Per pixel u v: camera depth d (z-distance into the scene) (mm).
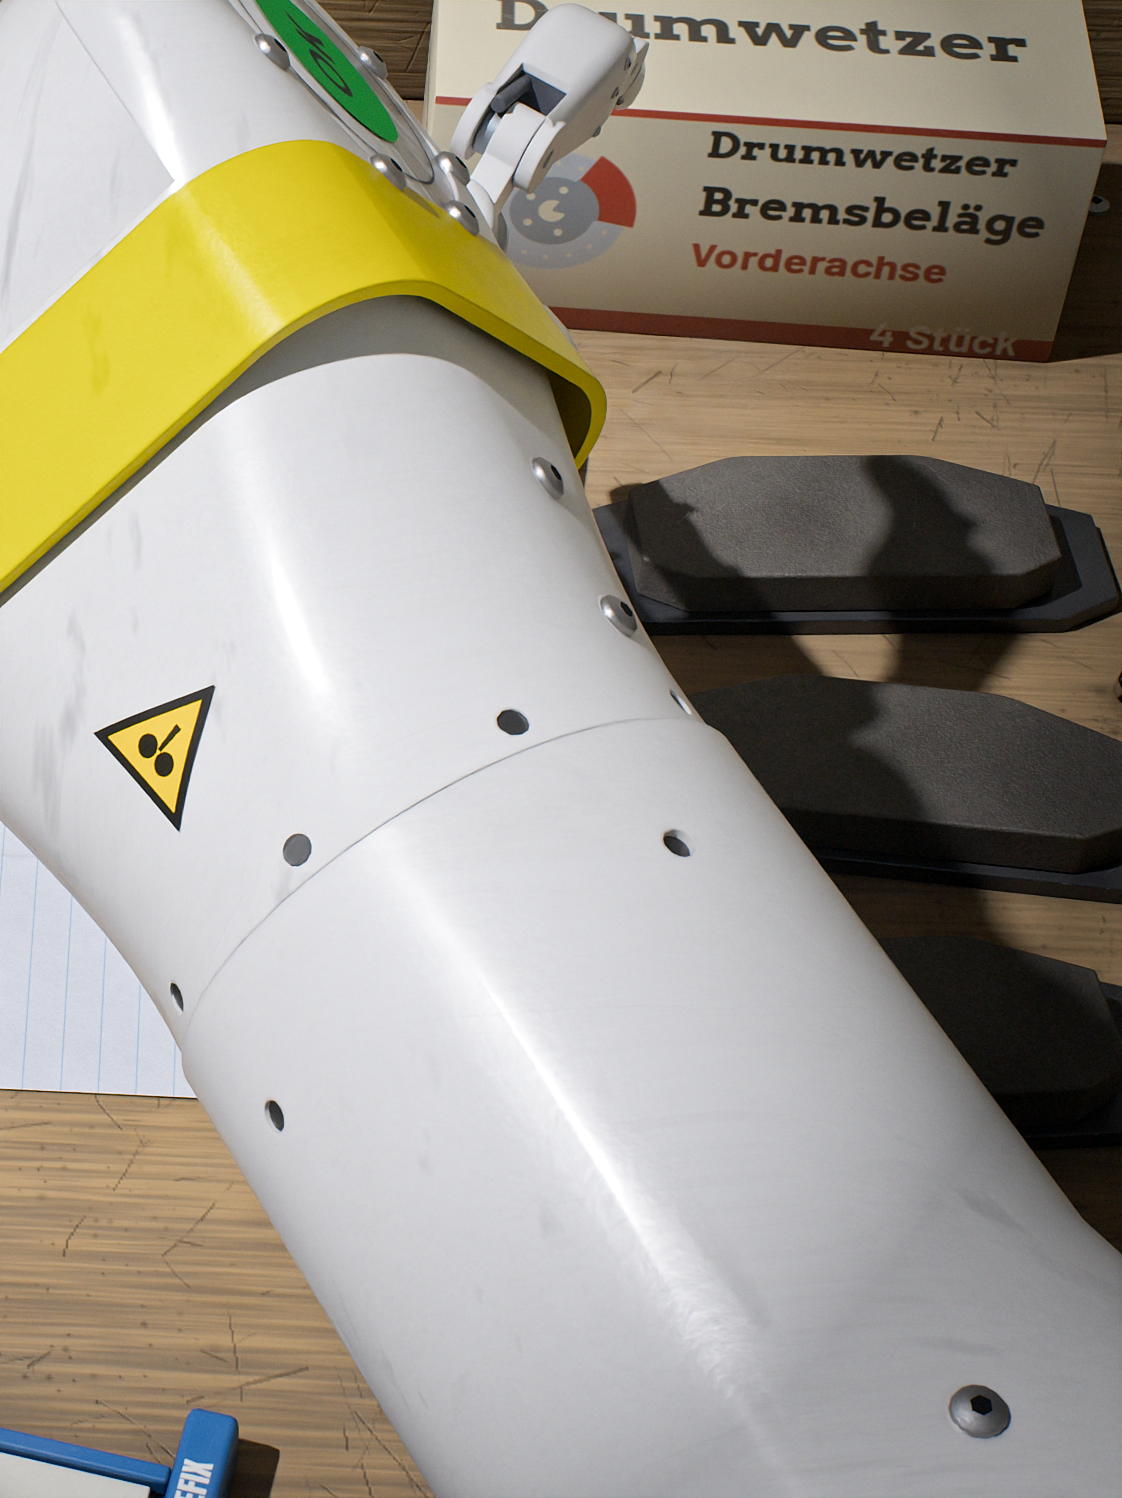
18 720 444
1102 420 871
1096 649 814
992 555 812
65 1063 728
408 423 432
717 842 407
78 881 448
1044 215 855
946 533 817
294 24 481
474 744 412
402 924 402
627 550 831
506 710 415
